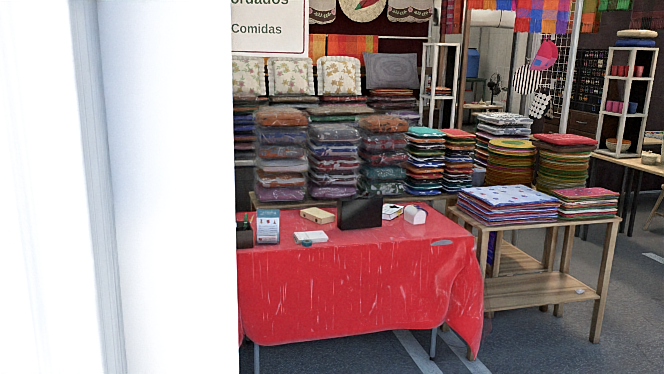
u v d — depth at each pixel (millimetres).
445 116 4832
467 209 2926
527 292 3071
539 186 3180
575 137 3046
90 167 226
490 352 3011
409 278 2667
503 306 2898
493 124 3573
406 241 2604
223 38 290
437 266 2691
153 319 319
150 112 290
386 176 3211
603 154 4586
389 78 4756
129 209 300
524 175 3208
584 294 3062
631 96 4531
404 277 2651
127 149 291
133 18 276
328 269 2529
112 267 277
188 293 321
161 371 329
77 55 209
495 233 3255
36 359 226
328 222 2821
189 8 282
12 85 198
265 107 4385
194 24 284
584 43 5718
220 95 297
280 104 4567
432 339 2888
